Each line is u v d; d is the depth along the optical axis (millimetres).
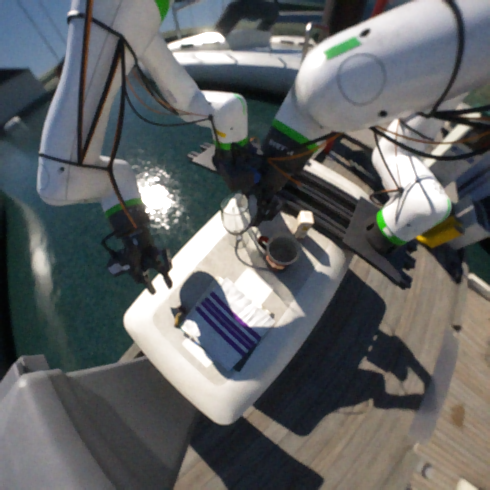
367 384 764
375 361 819
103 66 127
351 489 466
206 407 356
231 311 442
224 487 539
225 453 648
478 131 557
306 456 608
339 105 103
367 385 761
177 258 553
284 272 482
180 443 320
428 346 787
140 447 234
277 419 737
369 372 795
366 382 771
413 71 62
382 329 899
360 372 805
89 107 148
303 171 594
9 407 123
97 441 176
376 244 429
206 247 528
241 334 417
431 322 854
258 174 305
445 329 808
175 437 331
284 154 256
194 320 436
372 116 106
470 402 537
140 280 387
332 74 86
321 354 886
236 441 684
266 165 294
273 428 713
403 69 64
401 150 289
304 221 429
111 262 271
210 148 661
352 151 1586
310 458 599
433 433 519
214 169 600
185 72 353
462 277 905
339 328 940
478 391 552
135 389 409
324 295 475
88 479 113
